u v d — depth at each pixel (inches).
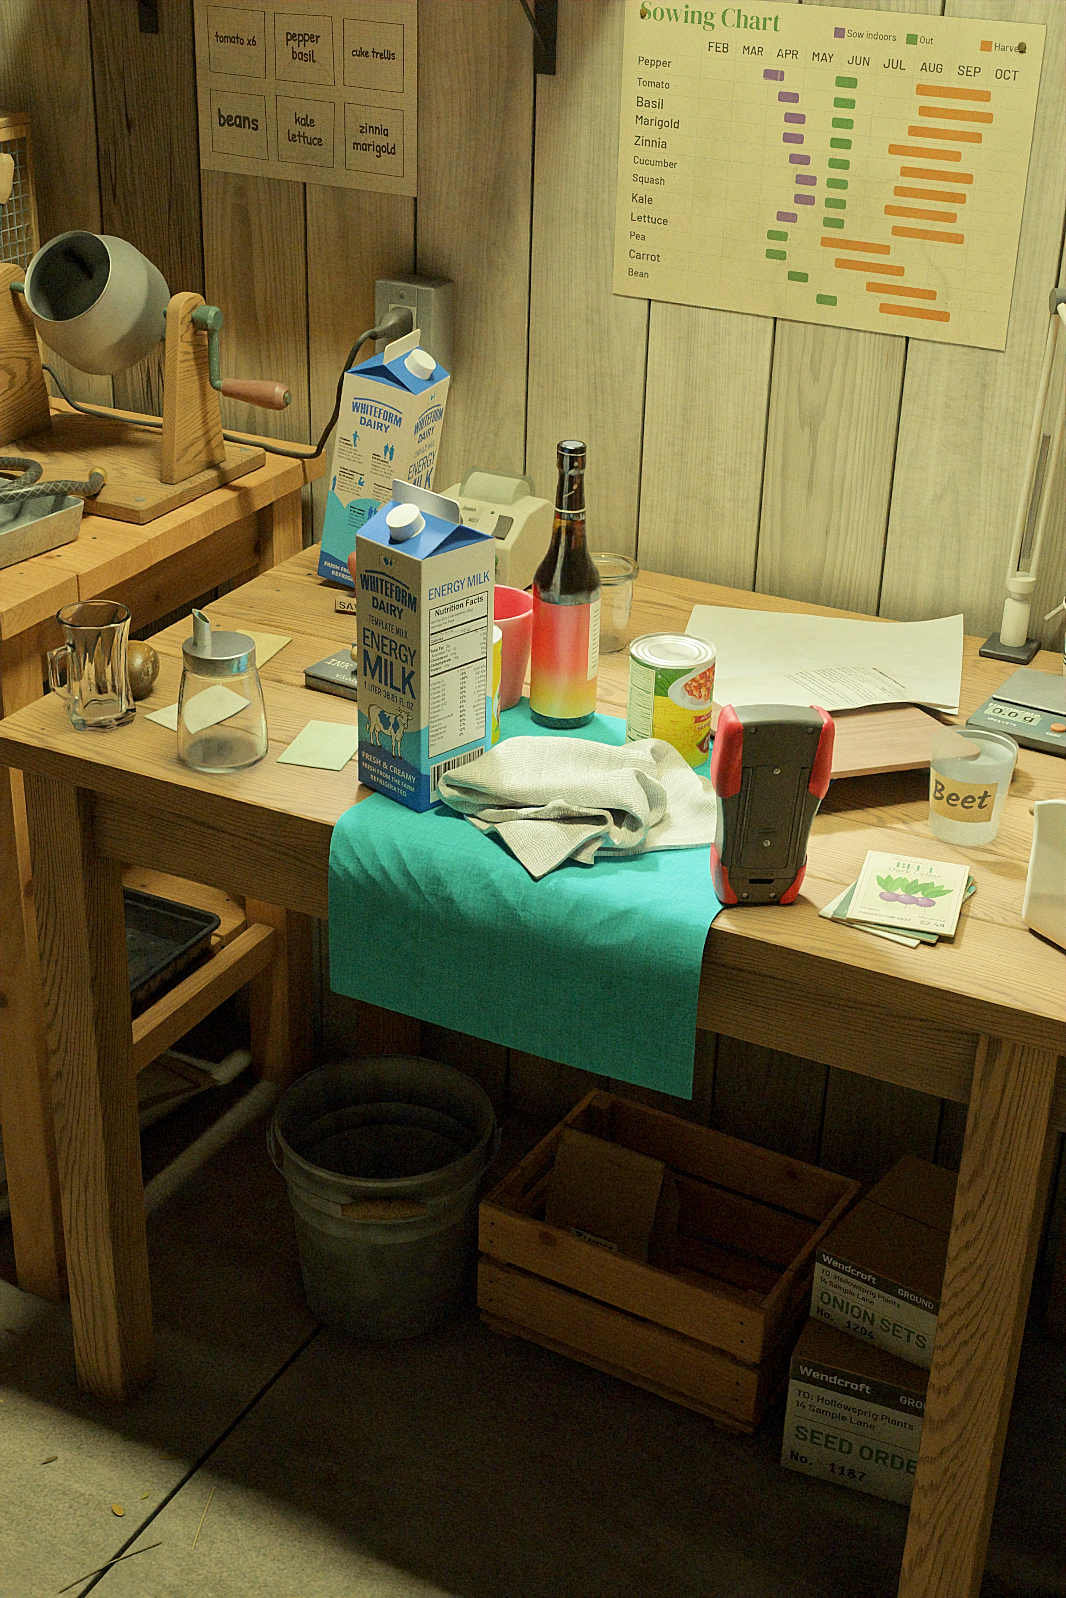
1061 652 85.31
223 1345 92.04
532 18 83.08
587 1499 84.68
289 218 93.41
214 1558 81.43
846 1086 98.41
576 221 87.35
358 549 68.39
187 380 87.81
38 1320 93.12
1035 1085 62.52
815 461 86.81
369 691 70.27
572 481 72.92
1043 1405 90.18
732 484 88.89
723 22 81.31
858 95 80.11
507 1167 103.91
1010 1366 68.03
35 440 93.51
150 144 95.12
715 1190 96.93
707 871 67.41
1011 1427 88.96
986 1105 63.56
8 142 94.39
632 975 65.83
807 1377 84.07
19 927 85.50
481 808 69.62
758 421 87.24
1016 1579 81.64
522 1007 68.27
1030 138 77.92
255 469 93.25
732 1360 86.89
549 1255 89.65
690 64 82.54
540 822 67.88
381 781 71.30
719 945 64.70
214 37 91.46
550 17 84.16
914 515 85.81
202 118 93.32
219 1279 95.89
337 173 91.40
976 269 80.71
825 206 82.37
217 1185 101.99
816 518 87.79
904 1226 85.65
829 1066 98.88
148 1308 88.49
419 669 68.00
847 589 88.43
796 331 84.96
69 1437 86.89
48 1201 91.57
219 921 101.74
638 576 90.68
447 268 90.88
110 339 87.57
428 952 69.18
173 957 98.70
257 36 90.51
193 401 88.53
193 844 75.02
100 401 102.14
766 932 64.21
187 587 91.75
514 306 90.17
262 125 92.12
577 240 87.66
